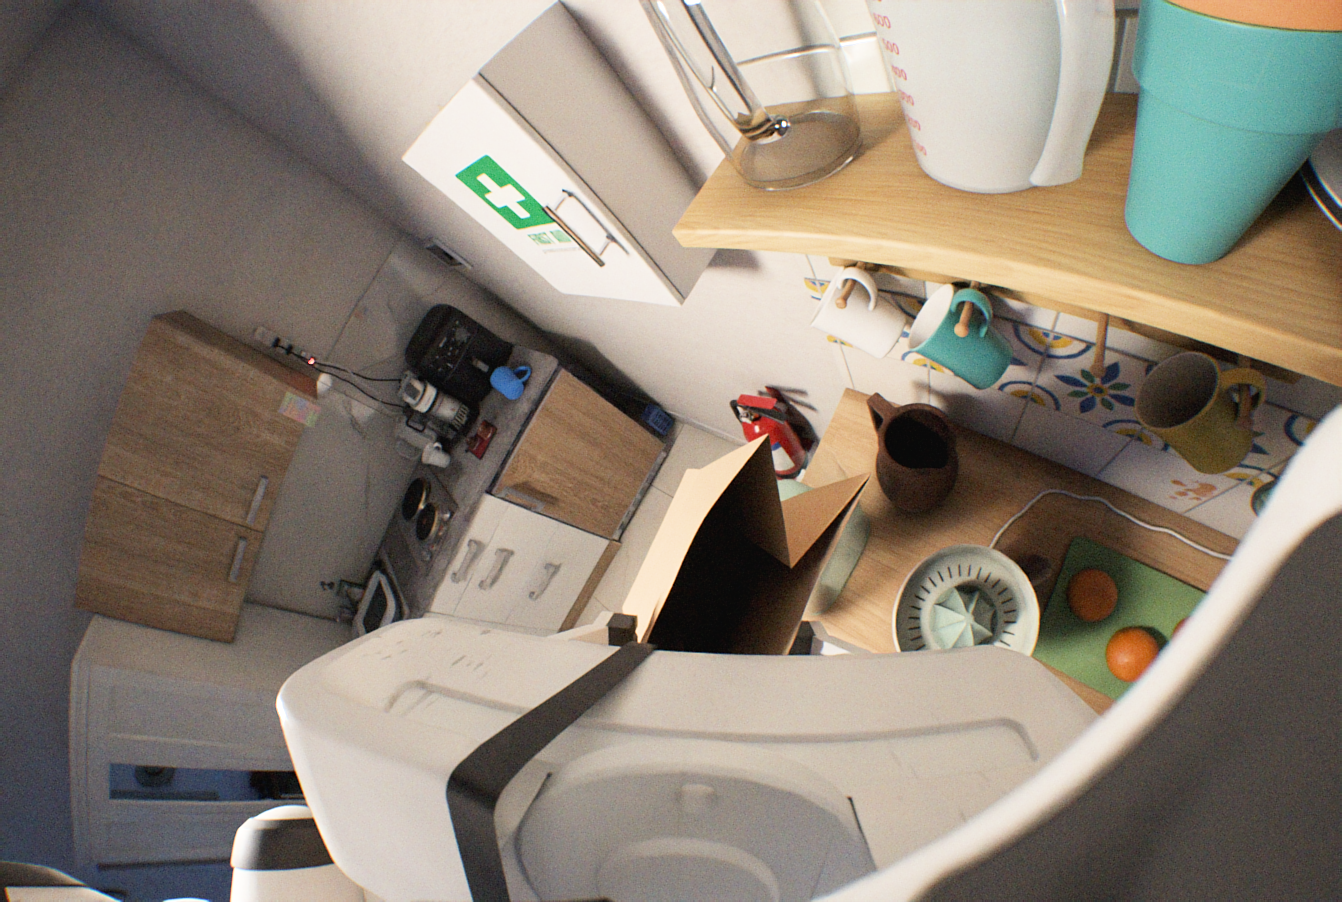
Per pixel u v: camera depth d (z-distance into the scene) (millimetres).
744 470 196
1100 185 116
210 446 888
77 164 497
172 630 888
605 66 326
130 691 678
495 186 437
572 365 2053
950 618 363
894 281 414
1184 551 316
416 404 1360
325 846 205
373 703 74
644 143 395
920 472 460
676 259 491
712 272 657
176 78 590
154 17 366
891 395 658
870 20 180
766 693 89
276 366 1099
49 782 670
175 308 865
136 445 723
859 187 204
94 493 653
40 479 647
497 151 359
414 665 95
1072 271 120
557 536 1671
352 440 1472
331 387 1349
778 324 698
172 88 596
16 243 444
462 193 495
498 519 1450
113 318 726
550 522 1620
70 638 767
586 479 1671
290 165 955
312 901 168
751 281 619
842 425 722
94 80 434
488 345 1439
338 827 55
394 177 860
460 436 1525
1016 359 376
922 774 57
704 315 834
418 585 1366
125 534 739
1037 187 137
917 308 426
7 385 521
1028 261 134
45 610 692
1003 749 57
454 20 319
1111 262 109
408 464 1679
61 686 738
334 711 58
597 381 2244
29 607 646
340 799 54
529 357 1440
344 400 1400
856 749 68
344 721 56
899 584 573
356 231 1208
